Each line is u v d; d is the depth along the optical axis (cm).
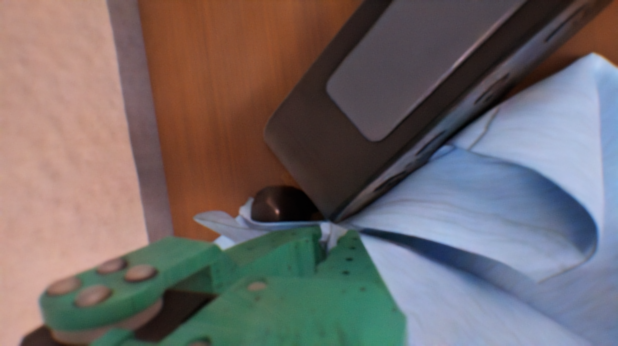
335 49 13.4
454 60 11.3
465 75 11.4
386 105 12.5
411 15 11.8
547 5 10.2
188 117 29.1
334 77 13.3
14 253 22.9
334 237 14.2
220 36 26.5
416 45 11.8
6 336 22.4
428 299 15.0
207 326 6.5
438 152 17.8
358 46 12.7
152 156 31.3
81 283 7.8
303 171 14.9
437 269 16.1
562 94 14.9
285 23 23.8
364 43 12.6
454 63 11.3
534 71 17.6
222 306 7.1
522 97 15.9
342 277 9.5
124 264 8.5
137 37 30.7
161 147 31.1
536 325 16.7
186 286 9.9
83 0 27.3
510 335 16.1
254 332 6.2
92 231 26.9
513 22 10.6
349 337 5.9
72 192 25.9
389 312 7.0
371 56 12.6
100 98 27.9
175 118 29.8
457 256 19.8
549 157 13.5
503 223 15.2
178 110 29.5
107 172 28.0
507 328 16.1
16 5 23.8
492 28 10.7
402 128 12.6
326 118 13.9
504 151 14.3
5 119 23.0
